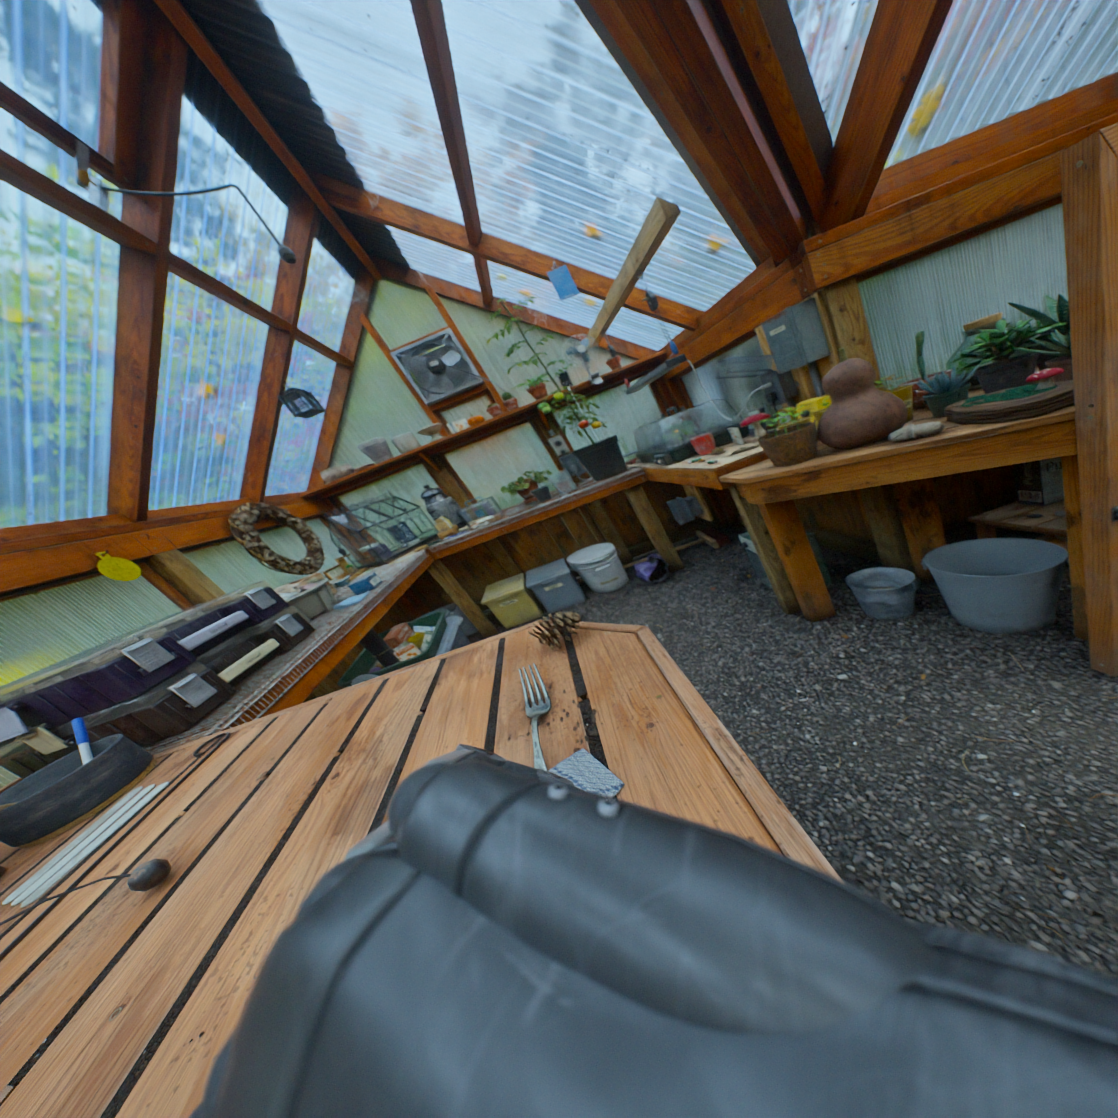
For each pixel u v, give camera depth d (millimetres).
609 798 57
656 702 321
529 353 2207
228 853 337
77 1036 232
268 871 301
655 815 52
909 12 711
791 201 962
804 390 1314
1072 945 538
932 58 842
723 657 1385
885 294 1128
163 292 1060
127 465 1195
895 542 1362
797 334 1116
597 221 1279
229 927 266
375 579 1440
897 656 1108
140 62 870
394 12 813
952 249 1095
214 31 965
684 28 631
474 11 771
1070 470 782
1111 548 706
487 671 480
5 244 816
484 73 879
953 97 927
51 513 1099
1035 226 1087
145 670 669
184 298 1223
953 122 968
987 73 906
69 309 967
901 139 977
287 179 1409
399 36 848
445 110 941
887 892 658
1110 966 511
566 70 827
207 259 1246
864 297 1127
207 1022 213
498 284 1944
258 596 968
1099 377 595
